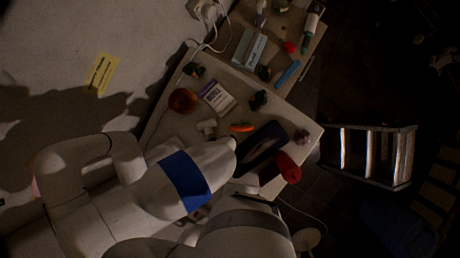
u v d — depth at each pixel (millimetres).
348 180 1482
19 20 90
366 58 1292
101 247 128
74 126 325
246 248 78
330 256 1620
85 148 224
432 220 792
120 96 444
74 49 223
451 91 1025
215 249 81
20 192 198
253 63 666
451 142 897
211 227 108
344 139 1174
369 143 926
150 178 186
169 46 515
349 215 1523
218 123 589
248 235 88
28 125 192
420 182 1235
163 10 373
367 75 1317
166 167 197
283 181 584
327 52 1359
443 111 1116
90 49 259
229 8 694
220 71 564
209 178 221
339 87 1388
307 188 1556
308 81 1428
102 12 227
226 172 250
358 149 1429
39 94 194
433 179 1026
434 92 1129
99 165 511
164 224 201
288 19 671
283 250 80
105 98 388
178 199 183
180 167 199
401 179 708
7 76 114
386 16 1147
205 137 602
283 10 614
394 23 1137
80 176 205
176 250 74
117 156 342
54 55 188
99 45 274
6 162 152
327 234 1588
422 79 1018
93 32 240
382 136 1111
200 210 608
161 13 376
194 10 435
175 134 616
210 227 109
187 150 236
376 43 1240
